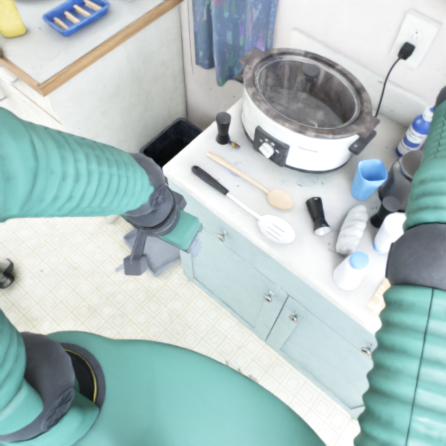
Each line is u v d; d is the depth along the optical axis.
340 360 1.251
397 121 1.183
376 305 0.934
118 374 0.551
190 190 1.081
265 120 0.990
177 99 1.849
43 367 0.414
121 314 1.834
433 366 0.358
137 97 1.625
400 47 1.035
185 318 1.829
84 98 1.411
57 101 1.328
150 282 1.904
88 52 1.290
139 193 0.417
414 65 1.042
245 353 1.763
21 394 0.353
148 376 0.551
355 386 1.322
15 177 0.249
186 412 0.530
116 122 1.617
